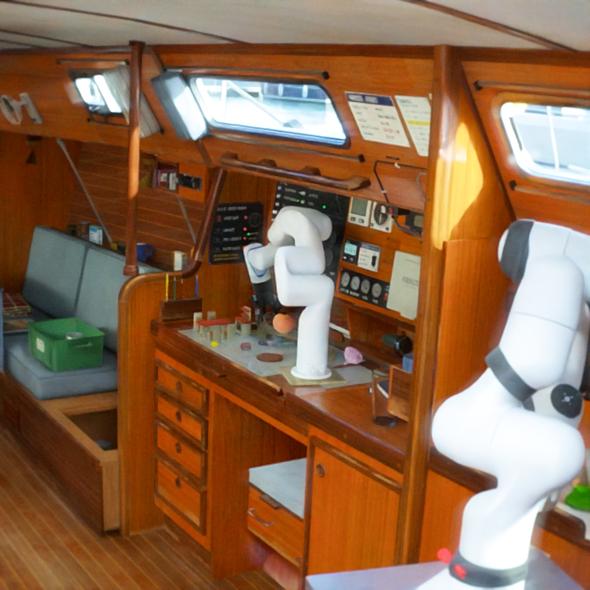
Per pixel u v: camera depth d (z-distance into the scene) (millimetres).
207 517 3469
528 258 1601
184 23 2634
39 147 5586
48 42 4068
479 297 2380
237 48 2990
